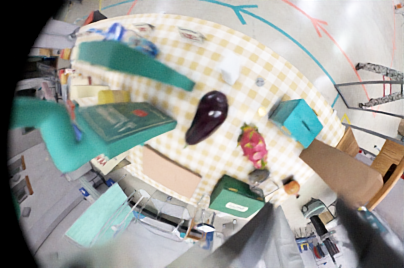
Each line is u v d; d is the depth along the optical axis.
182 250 1.697
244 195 0.306
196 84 0.217
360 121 0.886
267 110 0.252
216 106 0.160
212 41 0.163
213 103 0.157
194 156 0.319
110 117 0.095
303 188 1.492
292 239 0.735
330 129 0.271
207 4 0.357
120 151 0.099
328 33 0.413
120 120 0.110
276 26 0.494
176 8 0.330
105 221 0.676
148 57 0.064
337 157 0.172
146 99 0.222
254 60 0.190
